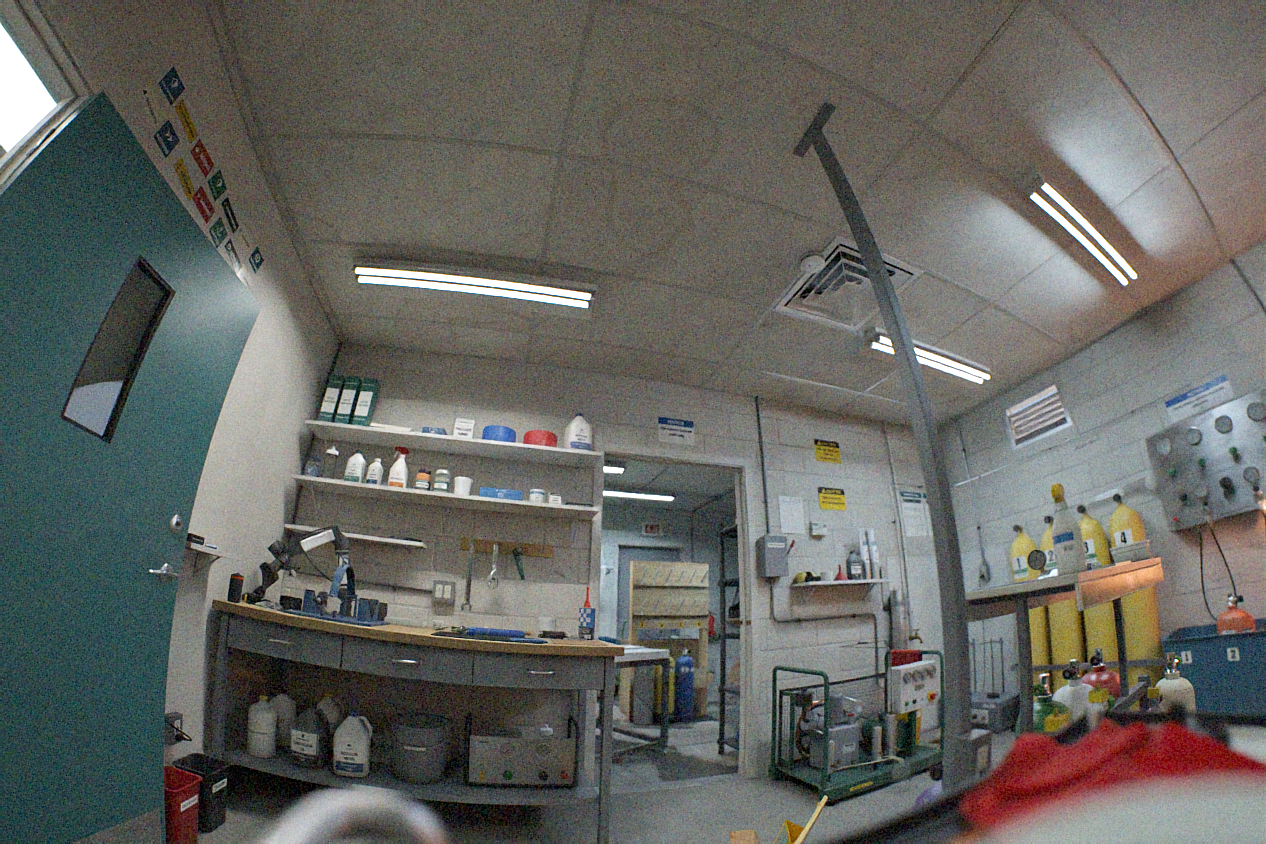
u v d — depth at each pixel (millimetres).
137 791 679
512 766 1624
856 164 1375
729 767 2466
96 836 504
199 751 1176
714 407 3100
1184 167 821
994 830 183
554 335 2597
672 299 2255
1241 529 1044
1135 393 1750
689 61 1101
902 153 1279
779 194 1572
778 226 1731
